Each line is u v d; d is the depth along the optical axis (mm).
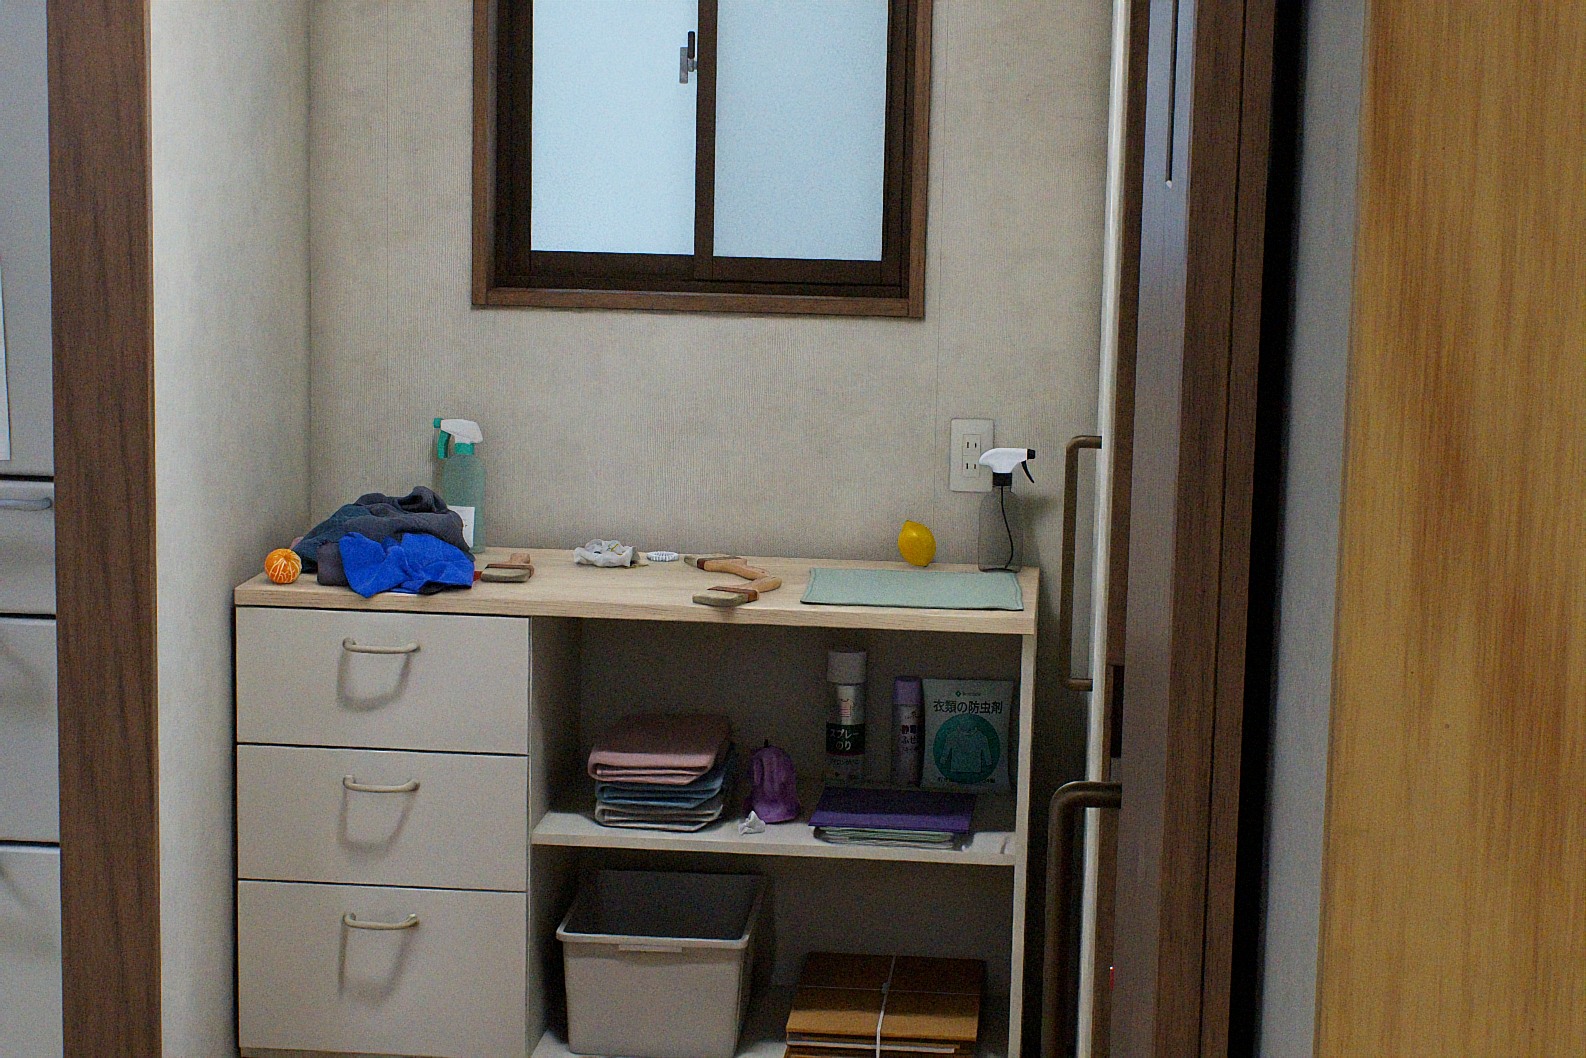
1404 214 844
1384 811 869
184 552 4297
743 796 4830
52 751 4393
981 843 4561
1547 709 860
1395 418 852
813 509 4927
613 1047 4636
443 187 4907
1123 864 1885
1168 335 1365
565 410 4942
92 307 4068
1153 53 1856
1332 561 999
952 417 4883
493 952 4572
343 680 4531
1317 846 1017
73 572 4127
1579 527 852
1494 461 851
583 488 4959
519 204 5001
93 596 4129
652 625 4960
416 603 4500
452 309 4935
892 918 4995
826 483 4919
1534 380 847
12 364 4312
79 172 4042
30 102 4253
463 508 4890
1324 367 1058
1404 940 874
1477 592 857
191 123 4257
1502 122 837
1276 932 1189
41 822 4411
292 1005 4616
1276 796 1216
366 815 4559
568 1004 4631
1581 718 860
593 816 4677
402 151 4904
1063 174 4807
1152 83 1854
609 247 5006
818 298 4886
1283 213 1297
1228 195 1202
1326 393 1046
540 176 4999
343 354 4964
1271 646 1276
